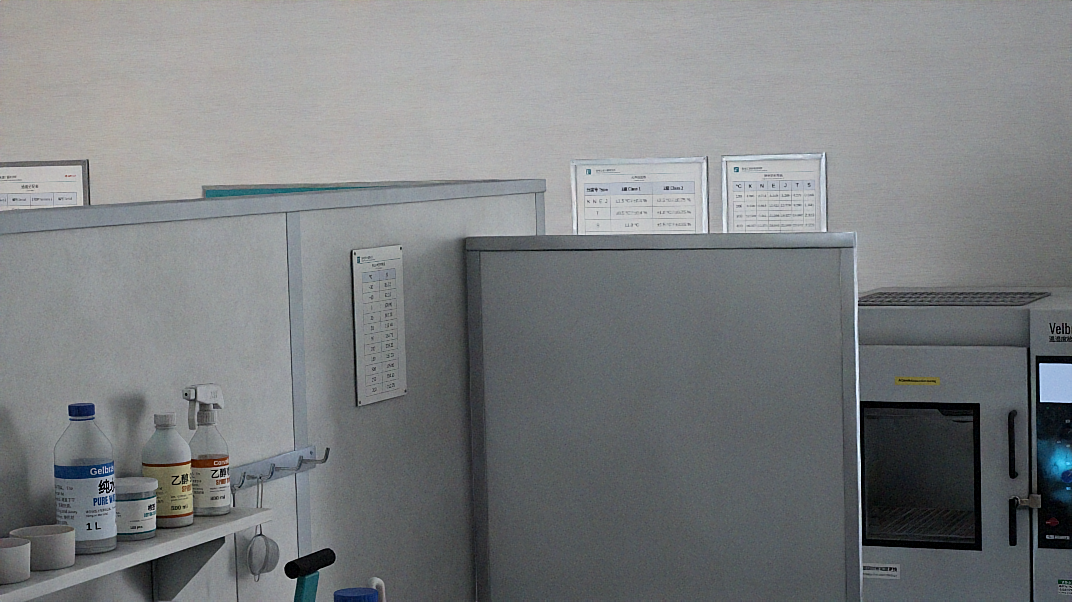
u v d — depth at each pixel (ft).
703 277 15.015
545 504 15.581
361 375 14.237
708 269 14.997
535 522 15.621
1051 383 19.205
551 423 15.518
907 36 22.300
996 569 19.516
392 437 14.675
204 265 12.539
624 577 15.396
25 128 26.377
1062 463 19.222
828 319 14.707
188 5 25.411
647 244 15.135
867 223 22.598
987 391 19.429
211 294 12.608
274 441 13.260
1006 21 21.917
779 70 22.828
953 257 22.291
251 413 13.015
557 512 15.551
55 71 26.158
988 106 22.046
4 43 26.400
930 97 22.258
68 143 26.164
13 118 26.431
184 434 12.351
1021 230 22.014
